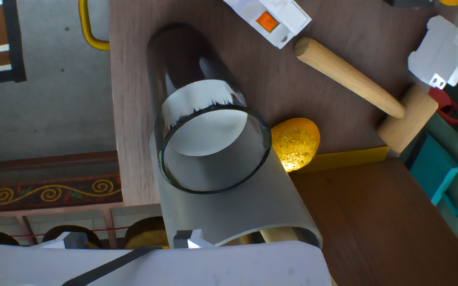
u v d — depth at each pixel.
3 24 0.931
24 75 1.070
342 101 0.429
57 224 1.225
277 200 0.264
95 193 0.873
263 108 0.401
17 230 1.166
